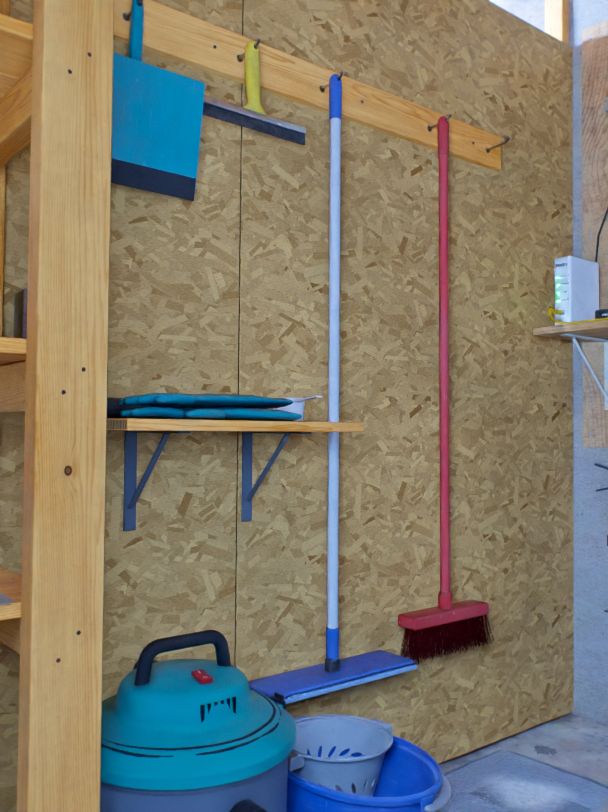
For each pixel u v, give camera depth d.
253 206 1.624
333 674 1.617
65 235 0.914
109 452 1.412
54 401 0.902
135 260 1.452
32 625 0.882
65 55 0.918
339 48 1.785
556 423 2.298
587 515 2.312
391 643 1.852
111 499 1.413
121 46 1.443
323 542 1.726
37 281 0.895
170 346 1.495
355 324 1.799
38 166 0.903
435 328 1.972
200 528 1.529
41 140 0.900
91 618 0.925
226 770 1.066
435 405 1.966
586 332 2.075
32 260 0.910
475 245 2.079
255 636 1.606
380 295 1.852
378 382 1.842
